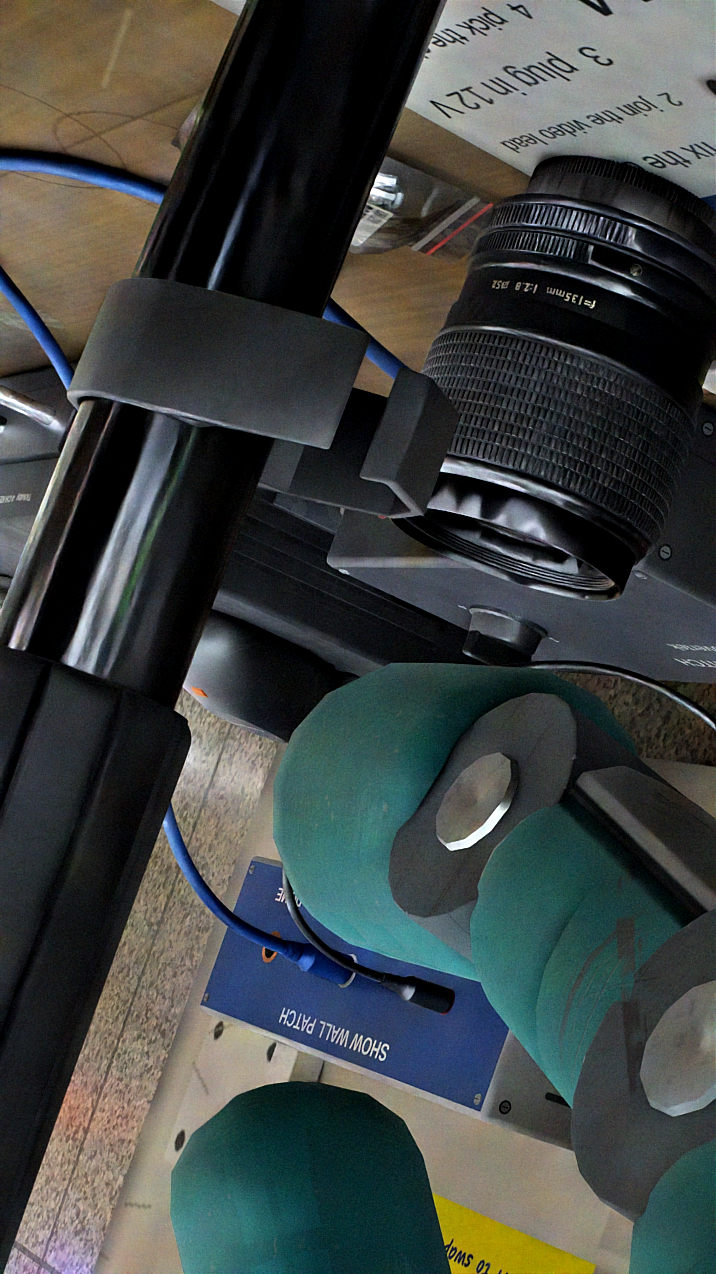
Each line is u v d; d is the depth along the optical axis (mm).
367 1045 951
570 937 129
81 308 844
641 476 538
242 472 251
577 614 799
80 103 625
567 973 128
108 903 245
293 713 991
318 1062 1152
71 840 241
